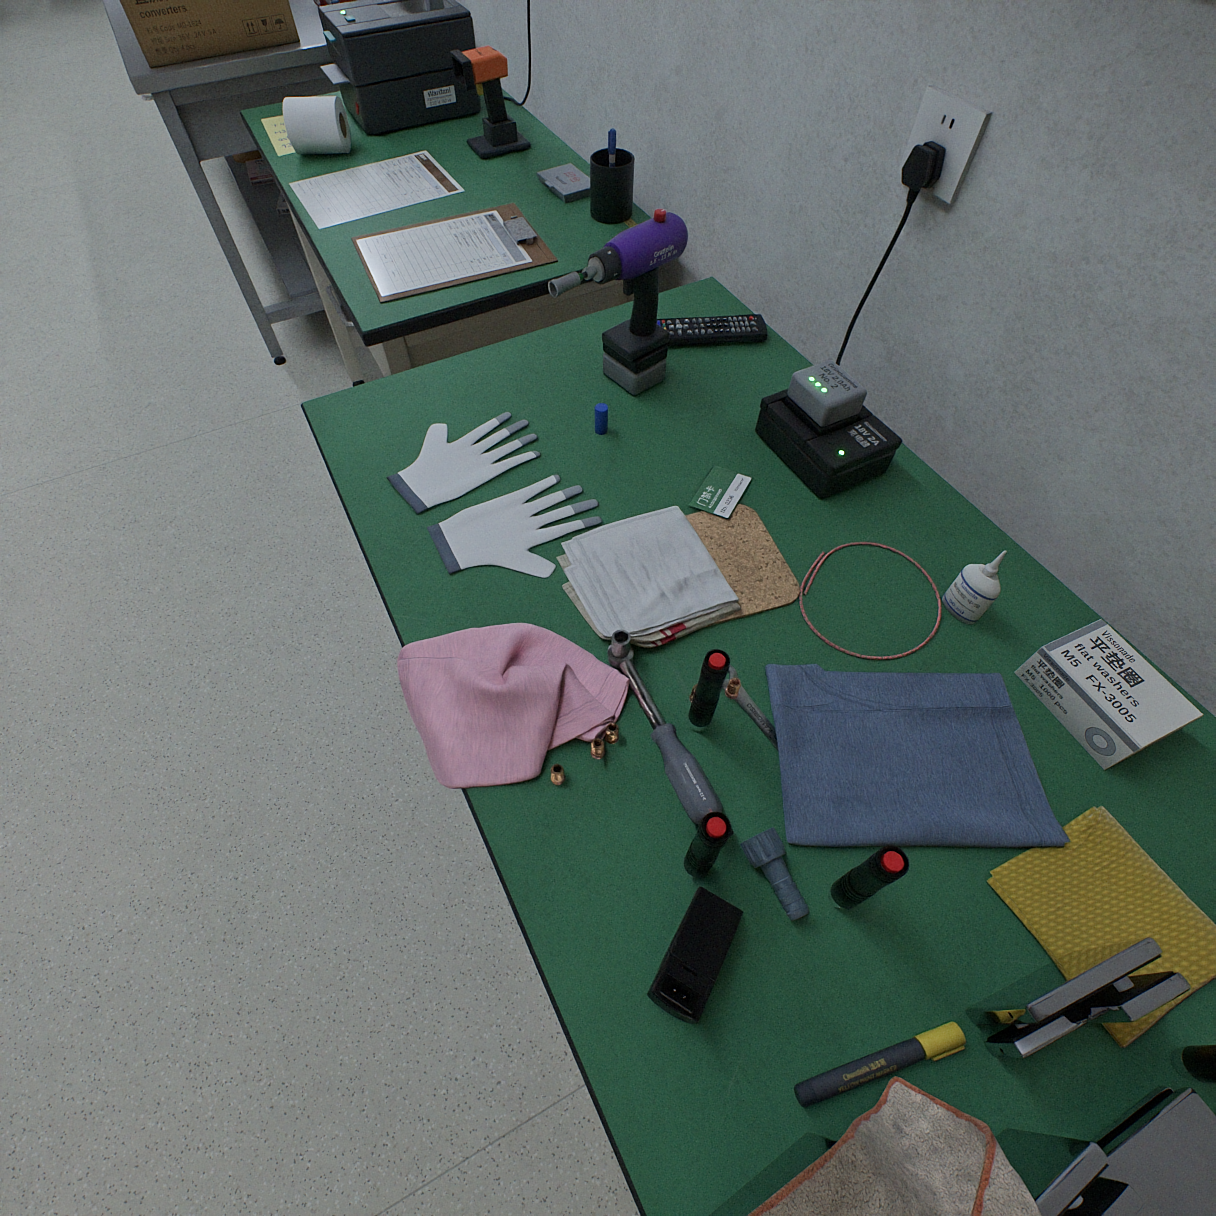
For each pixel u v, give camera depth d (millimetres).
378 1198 1052
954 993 548
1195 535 675
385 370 1261
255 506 1881
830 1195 393
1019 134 677
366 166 1393
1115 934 566
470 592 780
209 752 1471
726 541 814
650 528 817
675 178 1208
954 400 866
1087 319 687
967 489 901
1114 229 636
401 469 894
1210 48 531
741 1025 537
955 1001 545
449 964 1234
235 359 2259
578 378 998
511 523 835
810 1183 397
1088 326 689
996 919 579
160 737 1492
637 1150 494
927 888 594
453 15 1383
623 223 1253
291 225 2372
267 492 1911
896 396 948
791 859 609
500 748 657
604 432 927
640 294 884
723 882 598
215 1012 1195
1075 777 649
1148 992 449
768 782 649
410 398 976
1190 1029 533
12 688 1564
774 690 692
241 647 1621
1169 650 743
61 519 1860
